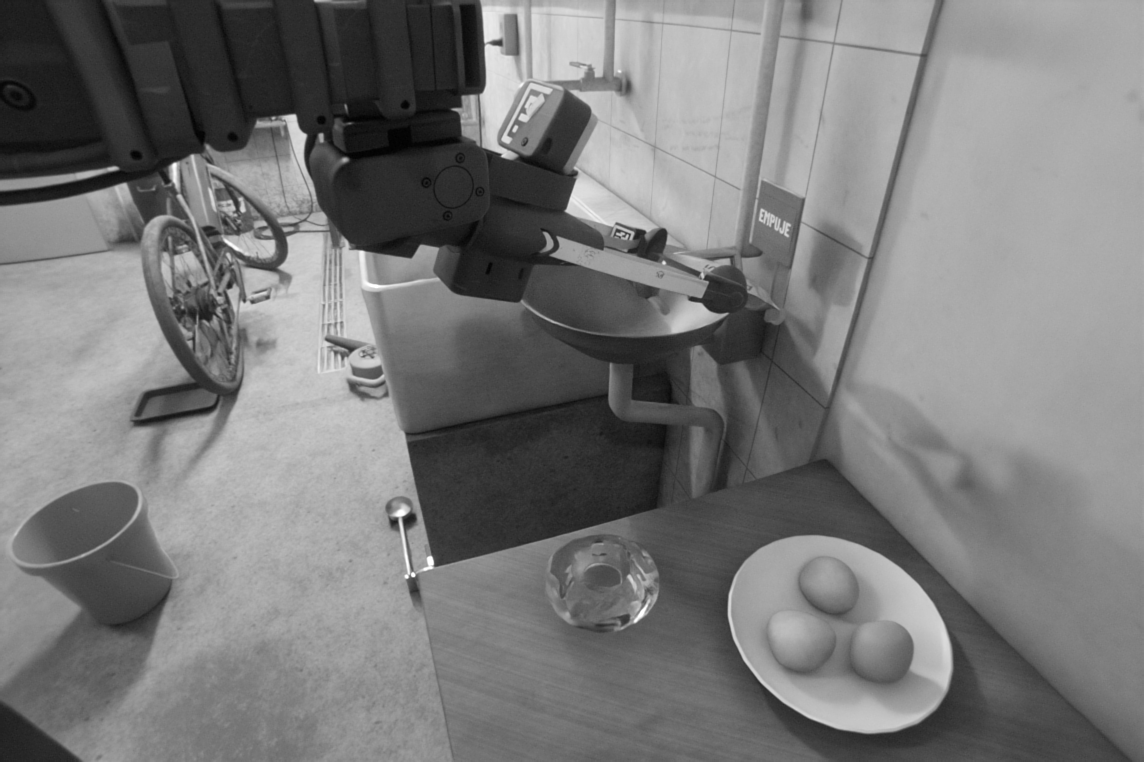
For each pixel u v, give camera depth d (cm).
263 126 323.0
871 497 66.5
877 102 53.8
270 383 212.8
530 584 57.3
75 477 170.0
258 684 119.1
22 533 118.7
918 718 43.4
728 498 67.3
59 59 16.0
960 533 54.8
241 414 197.1
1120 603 41.6
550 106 32.9
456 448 101.5
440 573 58.1
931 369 55.2
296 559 147.9
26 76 15.9
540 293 76.7
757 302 49.4
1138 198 36.2
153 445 183.5
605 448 114.2
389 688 120.1
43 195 18.6
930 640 50.2
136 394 207.3
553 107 32.6
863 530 62.9
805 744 44.0
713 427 90.7
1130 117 35.8
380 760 107.5
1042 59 39.9
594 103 120.3
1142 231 36.3
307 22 17.7
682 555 60.5
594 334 61.4
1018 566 49.2
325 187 24.8
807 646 47.6
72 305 268.8
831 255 64.8
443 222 26.8
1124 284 37.8
